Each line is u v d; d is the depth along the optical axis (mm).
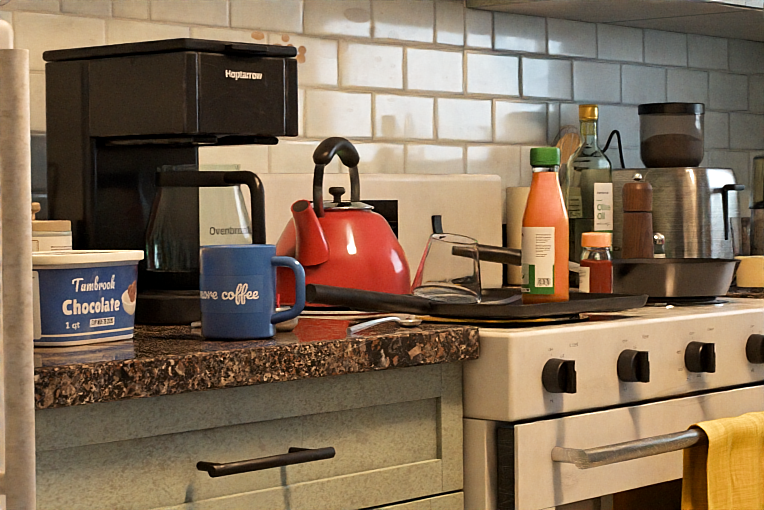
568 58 3284
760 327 2479
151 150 2298
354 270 2395
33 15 2387
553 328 2133
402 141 2945
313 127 2786
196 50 2131
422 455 2064
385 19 2908
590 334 2179
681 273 2494
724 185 2988
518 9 3105
